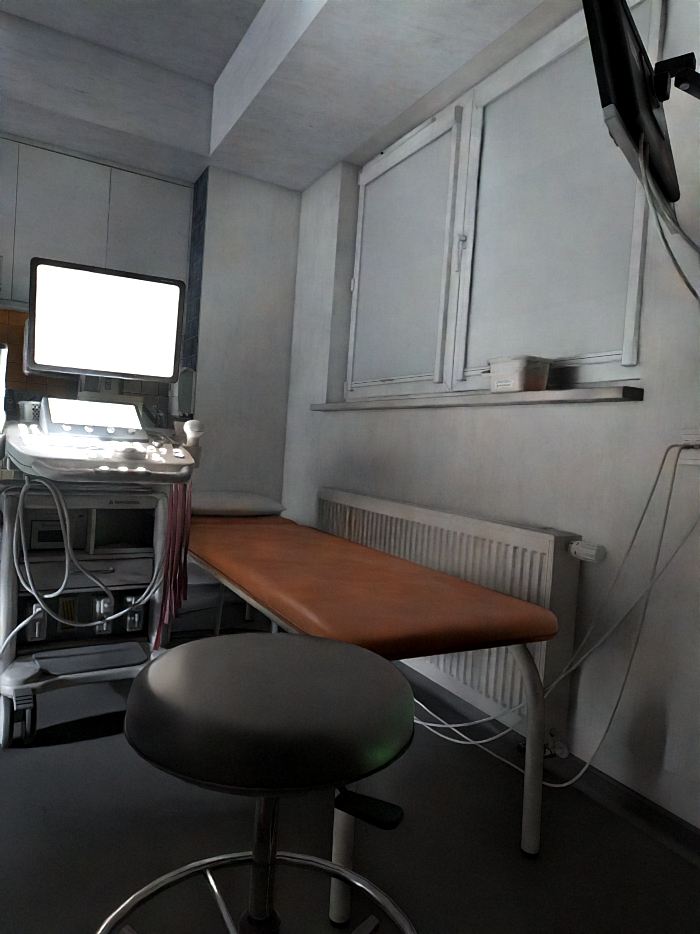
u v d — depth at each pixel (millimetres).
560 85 1931
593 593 1639
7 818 1346
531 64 2009
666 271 1496
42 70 2723
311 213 3327
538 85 2014
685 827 1392
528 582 1662
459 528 1923
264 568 1568
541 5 1908
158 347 1941
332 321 3068
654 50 1629
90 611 1943
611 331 1725
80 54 2791
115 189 3237
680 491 1440
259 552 1784
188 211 3425
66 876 1185
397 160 2715
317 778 565
